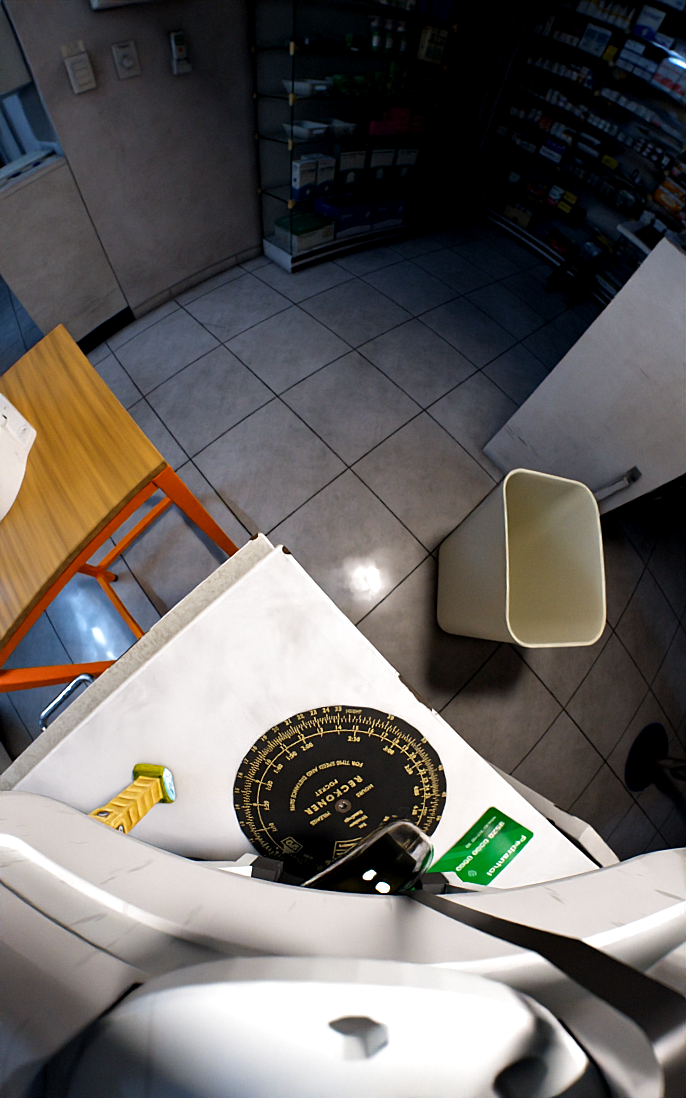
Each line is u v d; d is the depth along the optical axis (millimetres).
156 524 1111
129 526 1098
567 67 597
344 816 164
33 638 950
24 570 280
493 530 750
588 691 1099
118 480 315
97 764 155
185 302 1386
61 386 338
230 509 1149
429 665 1082
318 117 852
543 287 1724
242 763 168
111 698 168
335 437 1251
